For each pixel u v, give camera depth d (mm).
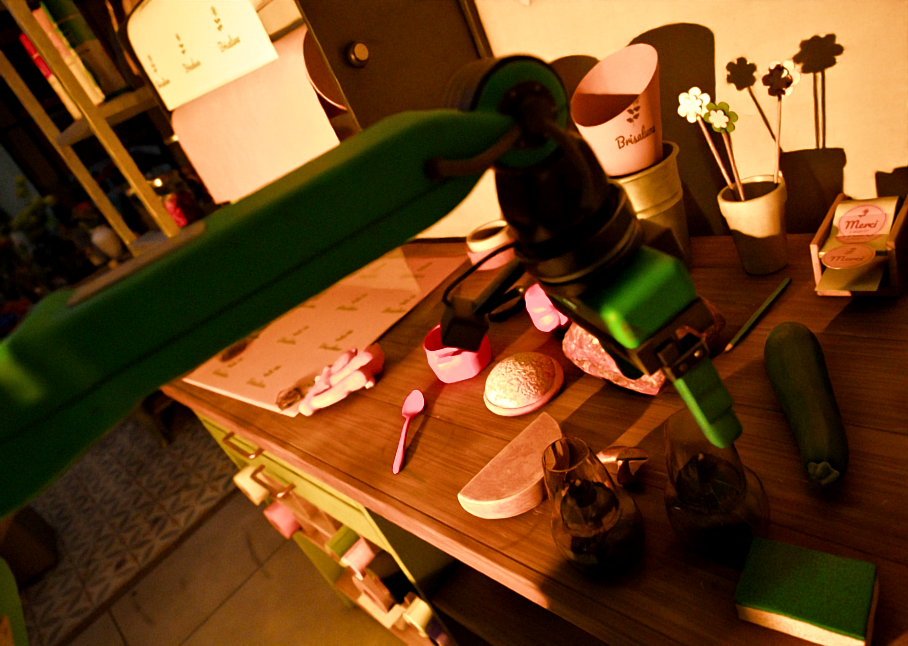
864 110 727
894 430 519
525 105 271
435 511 670
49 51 1266
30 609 2521
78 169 1682
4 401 234
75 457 251
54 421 243
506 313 957
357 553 1128
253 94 999
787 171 830
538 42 964
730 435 363
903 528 449
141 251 1804
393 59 917
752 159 851
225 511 2528
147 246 1653
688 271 358
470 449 735
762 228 742
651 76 792
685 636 450
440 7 966
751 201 724
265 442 967
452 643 1086
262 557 2180
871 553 444
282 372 1160
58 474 251
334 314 1302
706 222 959
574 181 305
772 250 759
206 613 2057
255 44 917
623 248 323
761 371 642
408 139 262
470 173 266
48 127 1629
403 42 926
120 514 2878
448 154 270
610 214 317
